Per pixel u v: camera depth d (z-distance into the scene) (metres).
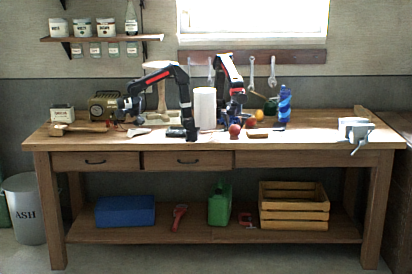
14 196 2.880
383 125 2.649
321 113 2.894
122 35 2.774
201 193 3.244
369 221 2.616
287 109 2.695
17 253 2.938
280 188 3.047
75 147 2.431
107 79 2.962
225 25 2.959
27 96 3.010
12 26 2.851
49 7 2.807
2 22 2.843
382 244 2.839
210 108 2.568
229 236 2.771
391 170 2.495
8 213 3.186
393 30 2.827
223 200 2.807
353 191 3.098
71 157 2.492
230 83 2.422
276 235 2.776
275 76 2.939
